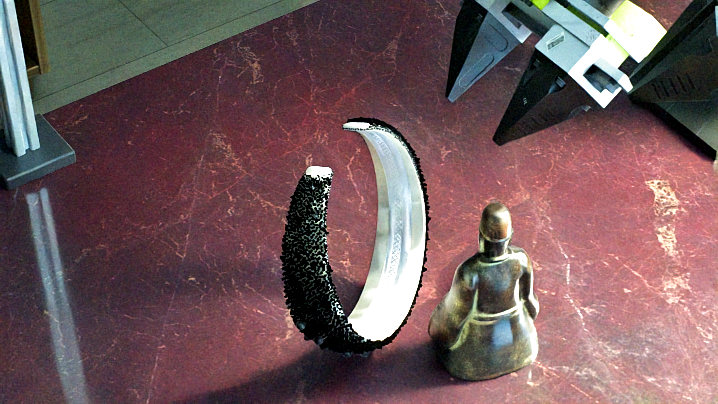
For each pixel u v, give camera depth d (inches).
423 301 41.61
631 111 47.88
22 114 44.88
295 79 49.10
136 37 103.61
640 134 47.03
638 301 41.61
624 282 42.16
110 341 40.47
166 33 103.96
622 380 39.46
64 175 45.54
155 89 48.70
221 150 46.42
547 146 46.58
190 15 105.57
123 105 48.08
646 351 40.22
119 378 39.49
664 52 31.86
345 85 48.86
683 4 52.35
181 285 42.06
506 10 39.15
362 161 46.04
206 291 41.88
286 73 49.34
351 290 41.92
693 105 47.46
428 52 50.21
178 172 45.65
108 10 106.03
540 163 45.98
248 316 41.17
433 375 39.59
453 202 44.65
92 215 44.21
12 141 45.21
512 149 46.47
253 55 50.08
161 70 49.46
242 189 45.07
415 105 48.09
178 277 42.29
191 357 40.05
